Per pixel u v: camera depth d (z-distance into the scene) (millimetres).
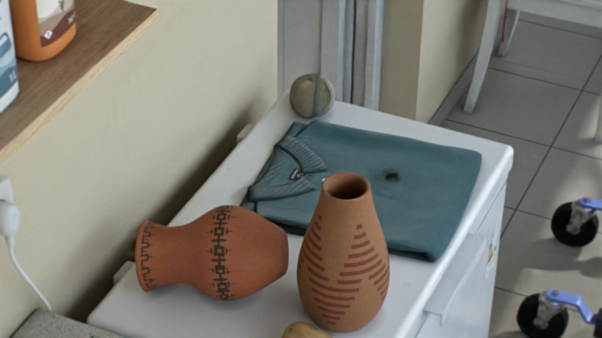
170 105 2483
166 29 2393
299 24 3853
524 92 4363
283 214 2440
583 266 3687
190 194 2661
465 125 4212
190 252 2210
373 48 3822
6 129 1563
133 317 2246
